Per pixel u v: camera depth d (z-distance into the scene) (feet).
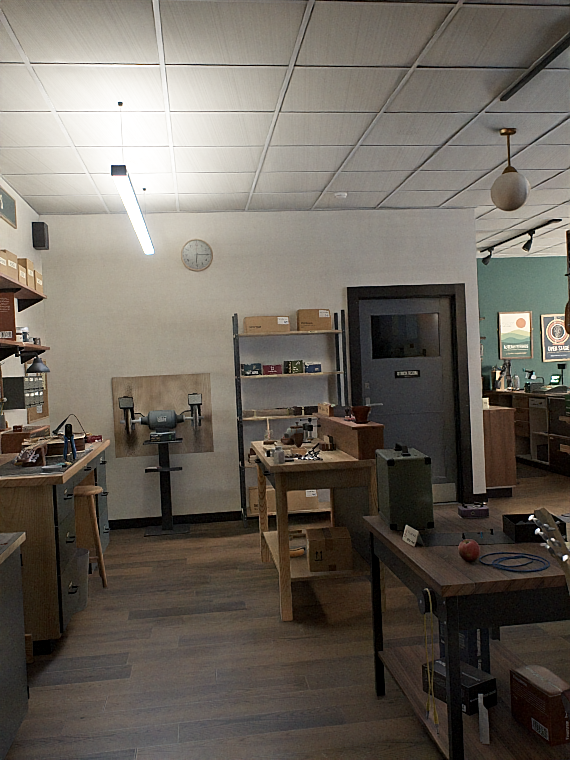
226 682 10.579
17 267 15.218
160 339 21.549
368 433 13.089
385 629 12.396
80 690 10.533
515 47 11.154
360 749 8.572
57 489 12.032
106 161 16.102
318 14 9.810
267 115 13.643
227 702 9.941
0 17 9.475
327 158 16.652
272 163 16.852
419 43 10.847
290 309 22.064
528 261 34.489
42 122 13.470
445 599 6.915
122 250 21.370
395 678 9.059
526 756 7.154
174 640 12.331
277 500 12.979
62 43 10.320
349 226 22.281
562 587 7.082
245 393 21.909
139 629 12.939
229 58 11.071
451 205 22.331
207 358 21.743
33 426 17.838
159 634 12.646
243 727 9.226
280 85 12.231
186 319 21.645
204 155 15.992
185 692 10.310
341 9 9.701
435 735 7.634
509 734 7.586
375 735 8.879
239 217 21.823
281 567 13.003
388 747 8.589
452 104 13.501
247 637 12.316
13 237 17.864
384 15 9.924
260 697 10.047
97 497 16.689
